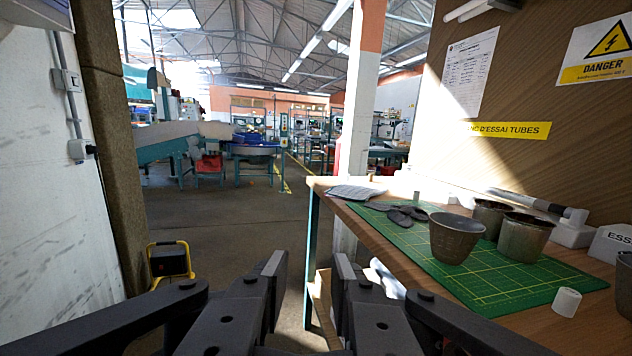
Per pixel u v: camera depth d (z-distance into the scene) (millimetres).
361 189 798
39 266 762
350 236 1774
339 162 1792
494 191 666
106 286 1109
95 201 1042
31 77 746
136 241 1307
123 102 1199
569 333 271
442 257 392
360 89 1465
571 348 252
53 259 816
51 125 818
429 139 1037
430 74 1024
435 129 1002
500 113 741
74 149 900
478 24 807
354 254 1838
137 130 3115
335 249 1857
